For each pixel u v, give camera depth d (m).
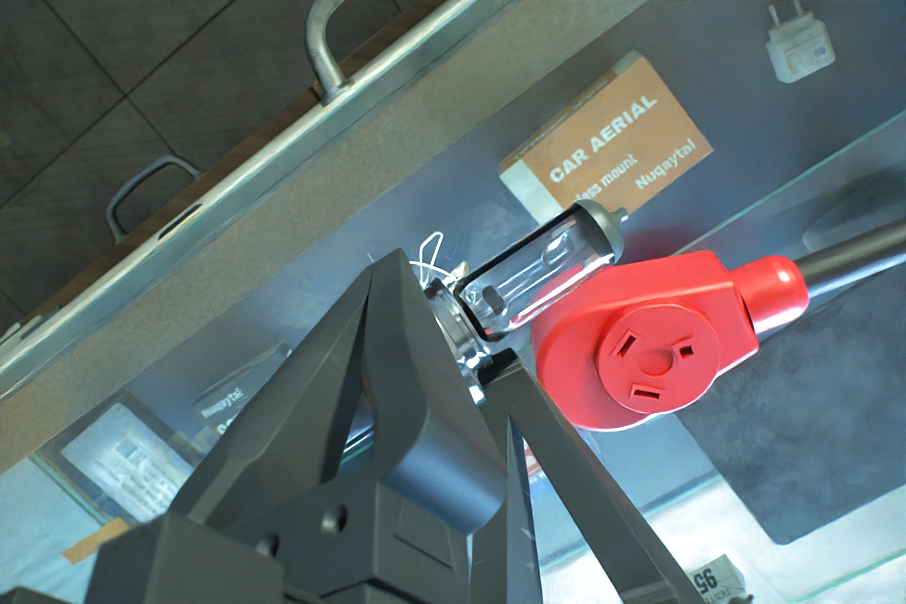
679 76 0.661
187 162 0.856
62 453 0.825
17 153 1.335
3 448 0.416
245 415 0.130
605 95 0.627
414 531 0.097
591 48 0.656
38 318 0.868
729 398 0.557
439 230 0.728
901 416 0.555
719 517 1.548
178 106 1.286
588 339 0.317
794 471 0.578
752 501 0.591
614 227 0.176
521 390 0.186
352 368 0.146
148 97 1.284
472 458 0.102
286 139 0.375
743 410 0.560
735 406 0.559
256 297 0.767
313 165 0.344
